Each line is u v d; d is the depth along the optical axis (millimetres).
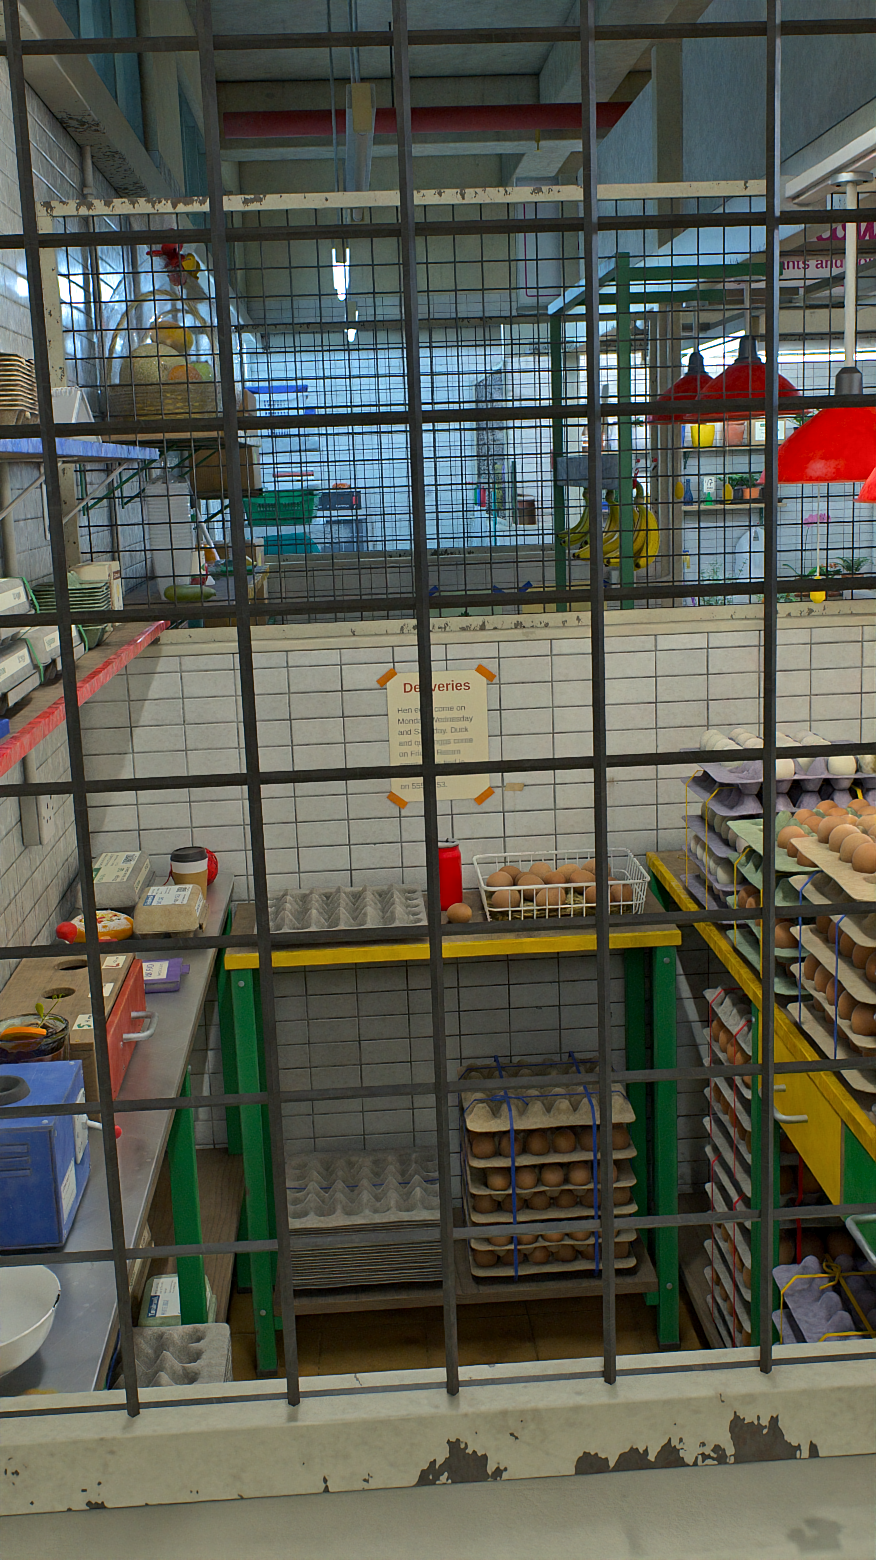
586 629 2909
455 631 2932
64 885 2696
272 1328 2778
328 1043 3044
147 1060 2020
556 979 3045
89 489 3162
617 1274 2830
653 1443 481
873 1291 2165
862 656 2953
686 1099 3112
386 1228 2774
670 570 5403
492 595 440
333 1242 475
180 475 4352
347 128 3500
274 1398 485
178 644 2891
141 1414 480
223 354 418
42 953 452
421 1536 458
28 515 2543
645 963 3050
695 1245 2923
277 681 2897
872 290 4551
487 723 2935
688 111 4999
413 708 2920
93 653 2260
